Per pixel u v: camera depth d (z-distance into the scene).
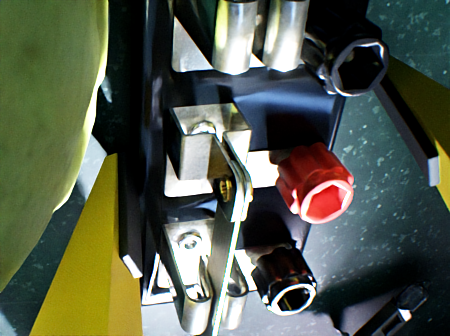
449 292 0.193
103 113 0.127
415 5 0.116
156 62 0.106
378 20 0.118
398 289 0.186
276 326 0.189
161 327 0.181
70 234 0.150
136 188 0.129
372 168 0.147
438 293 0.192
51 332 0.097
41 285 0.161
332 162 0.113
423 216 0.163
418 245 0.172
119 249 0.109
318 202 0.121
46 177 0.056
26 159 0.051
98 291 0.099
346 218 0.158
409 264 0.177
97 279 0.102
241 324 0.186
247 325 0.187
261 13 0.080
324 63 0.096
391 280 0.182
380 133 0.139
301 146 0.119
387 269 0.177
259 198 0.132
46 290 0.163
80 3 0.054
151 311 0.175
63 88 0.052
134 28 0.110
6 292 0.162
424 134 0.090
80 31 0.054
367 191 0.152
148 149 0.119
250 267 0.148
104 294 0.098
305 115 0.118
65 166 0.062
